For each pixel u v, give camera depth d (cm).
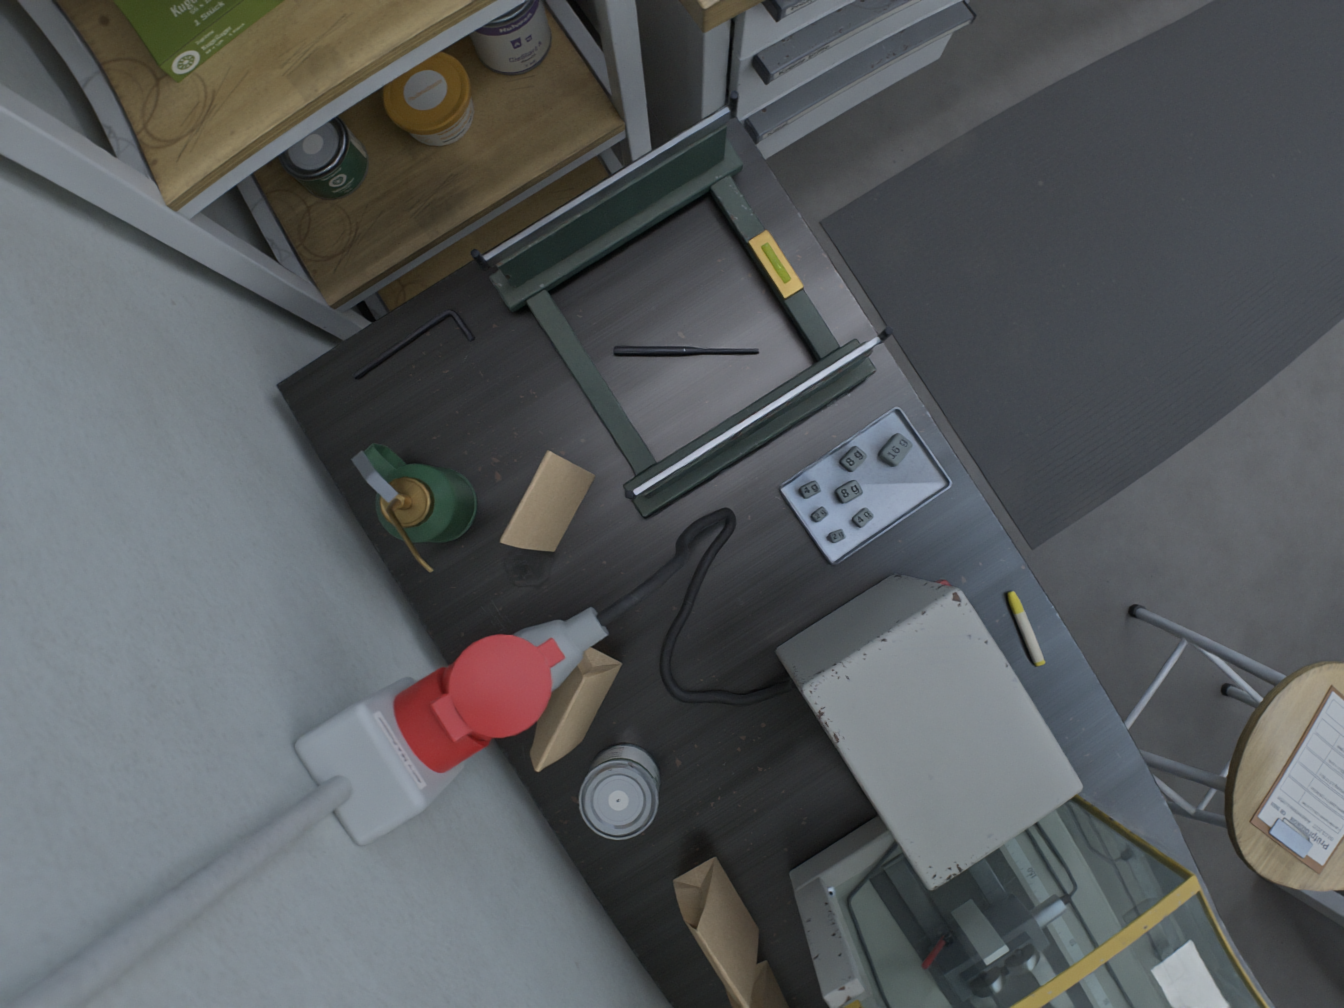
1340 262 169.7
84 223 66.6
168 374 70.0
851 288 169.3
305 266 113.7
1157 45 171.3
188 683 49.4
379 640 80.4
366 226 113.8
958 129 170.5
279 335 105.5
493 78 114.6
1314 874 106.1
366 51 74.0
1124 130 170.5
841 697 66.2
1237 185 170.1
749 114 126.2
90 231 67.2
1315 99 171.1
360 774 55.8
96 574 46.1
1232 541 167.8
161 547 55.0
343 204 113.9
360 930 50.3
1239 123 170.8
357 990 45.7
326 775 55.8
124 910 33.2
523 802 89.7
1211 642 138.9
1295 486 168.3
